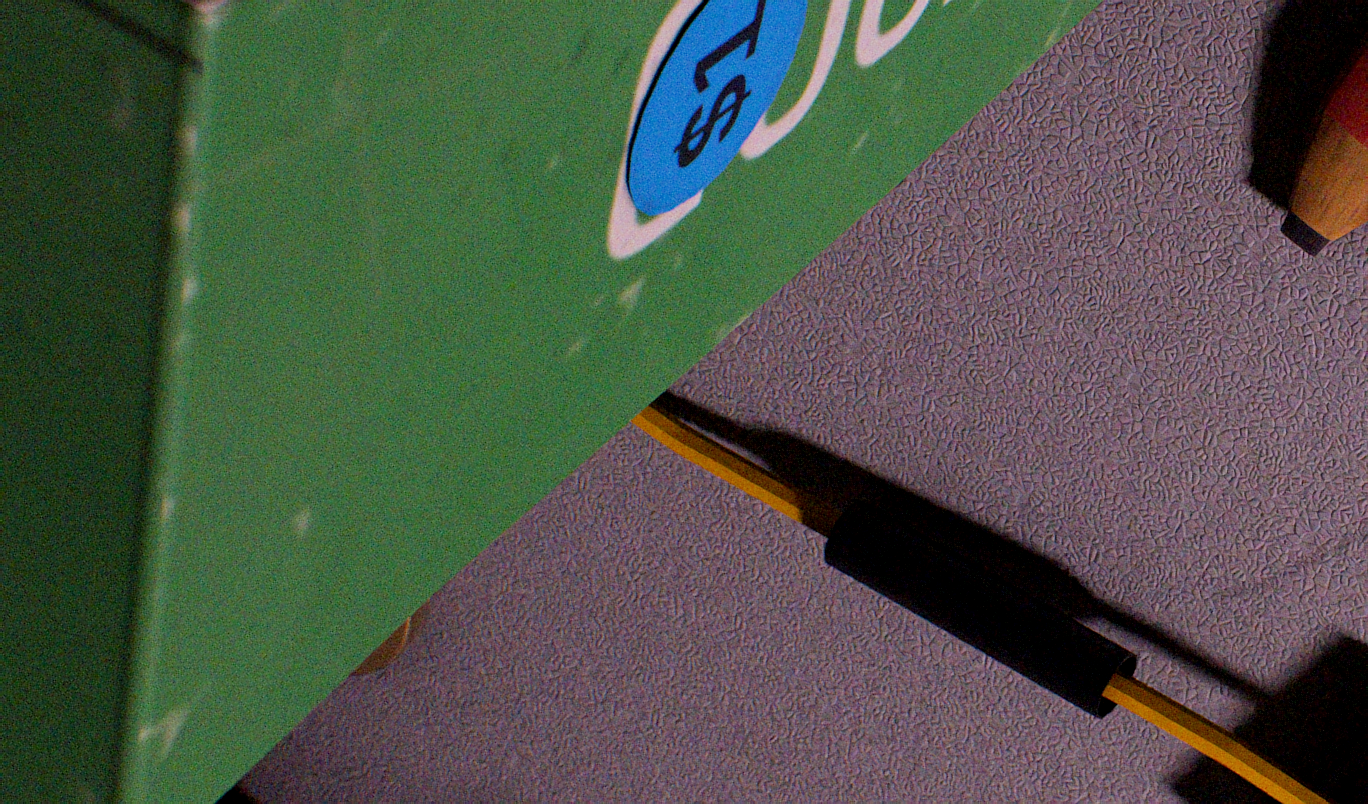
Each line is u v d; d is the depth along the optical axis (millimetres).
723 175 214
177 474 166
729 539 458
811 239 239
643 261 209
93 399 164
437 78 170
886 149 243
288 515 181
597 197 197
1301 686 424
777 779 482
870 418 433
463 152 177
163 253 156
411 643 499
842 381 432
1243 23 372
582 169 193
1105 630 435
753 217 224
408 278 179
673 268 215
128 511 168
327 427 179
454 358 190
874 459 437
